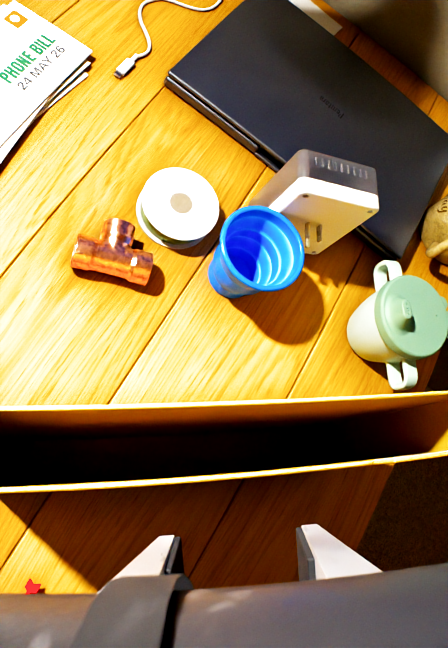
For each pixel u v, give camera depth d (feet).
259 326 1.916
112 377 1.703
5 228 1.703
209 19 2.200
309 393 1.917
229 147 2.062
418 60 2.495
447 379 4.546
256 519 1.741
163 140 1.975
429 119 2.371
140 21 2.066
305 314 1.990
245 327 1.897
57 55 1.874
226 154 2.050
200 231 1.840
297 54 2.197
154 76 2.033
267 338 1.915
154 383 1.743
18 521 1.505
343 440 1.766
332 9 2.475
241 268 1.940
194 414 1.144
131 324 1.766
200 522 1.680
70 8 1.991
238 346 1.871
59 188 1.797
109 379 1.699
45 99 1.825
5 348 1.615
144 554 0.547
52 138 1.832
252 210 1.718
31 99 1.799
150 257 1.739
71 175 1.822
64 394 1.641
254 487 1.766
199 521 1.680
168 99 2.027
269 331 1.924
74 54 1.898
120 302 1.772
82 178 1.838
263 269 1.885
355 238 2.154
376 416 1.617
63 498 1.564
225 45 2.080
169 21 2.128
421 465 4.930
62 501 1.561
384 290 1.803
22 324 1.650
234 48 2.091
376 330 1.818
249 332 1.898
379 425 1.603
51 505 1.548
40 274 1.706
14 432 1.295
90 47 1.973
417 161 2.270
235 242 1.868
